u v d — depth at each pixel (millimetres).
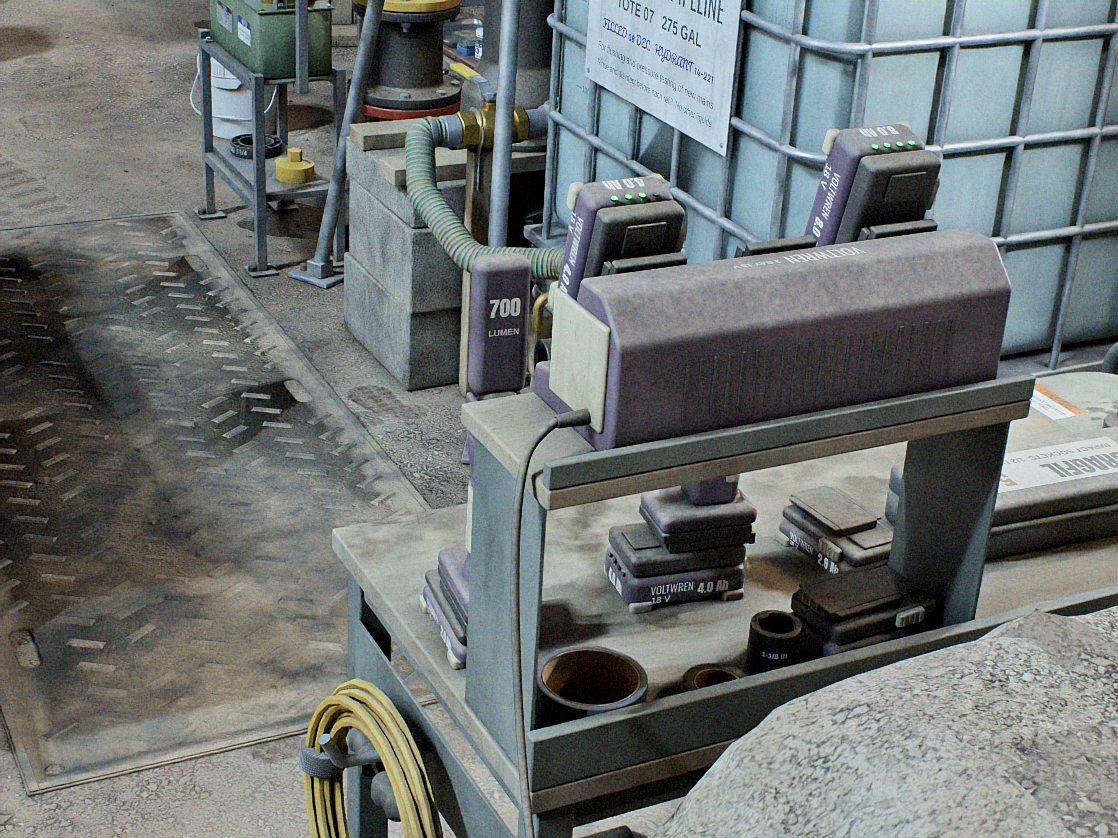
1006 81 2979
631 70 3296
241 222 4983
